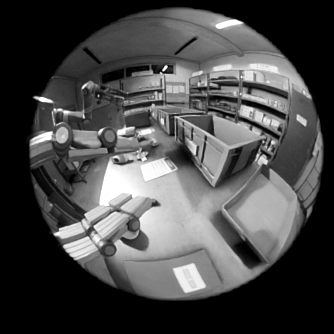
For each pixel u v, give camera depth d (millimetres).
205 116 555
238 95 1258
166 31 505
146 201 77
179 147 535
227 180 318
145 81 2104
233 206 221
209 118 574
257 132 1182
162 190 298
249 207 201
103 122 2223
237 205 220
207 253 119
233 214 199
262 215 158
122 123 2556
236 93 1296
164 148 530
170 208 242
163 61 1854
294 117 371
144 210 71
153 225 195
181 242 155
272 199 188
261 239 90
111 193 269
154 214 224
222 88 1969
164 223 202
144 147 547
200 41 829
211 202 250
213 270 64
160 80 2252
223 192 275
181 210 236
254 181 285
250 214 180
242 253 85
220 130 540
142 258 106
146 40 733
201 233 172
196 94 2492
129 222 51
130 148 69
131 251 118
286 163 674
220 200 251
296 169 455
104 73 1382
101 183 1241
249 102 1385
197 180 331
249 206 204
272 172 258
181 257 111
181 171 374
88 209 765
